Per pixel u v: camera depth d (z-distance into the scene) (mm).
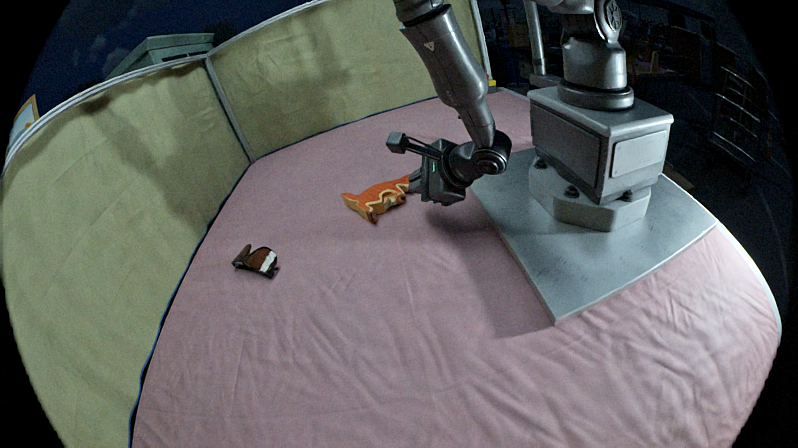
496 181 548
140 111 547
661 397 180
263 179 992
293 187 841
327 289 470
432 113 1034
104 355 304
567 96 340
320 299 456
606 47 261
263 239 655
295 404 315
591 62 286
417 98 1211
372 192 617
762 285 155
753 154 835
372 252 513
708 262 261
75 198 314
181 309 528
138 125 534
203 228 784
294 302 465
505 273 398
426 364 325
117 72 647
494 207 489
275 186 896
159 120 628
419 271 449
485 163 352
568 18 274
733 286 205
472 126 322
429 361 327
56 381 137
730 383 118
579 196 382
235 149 1112
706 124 1787
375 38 1018
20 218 133
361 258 509
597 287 308
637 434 166
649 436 155
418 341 354
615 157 295
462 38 238
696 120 1900
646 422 170
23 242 141
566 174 412
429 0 200
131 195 501
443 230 508
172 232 643
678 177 1026
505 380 280
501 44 3334
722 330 179
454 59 245
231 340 426
